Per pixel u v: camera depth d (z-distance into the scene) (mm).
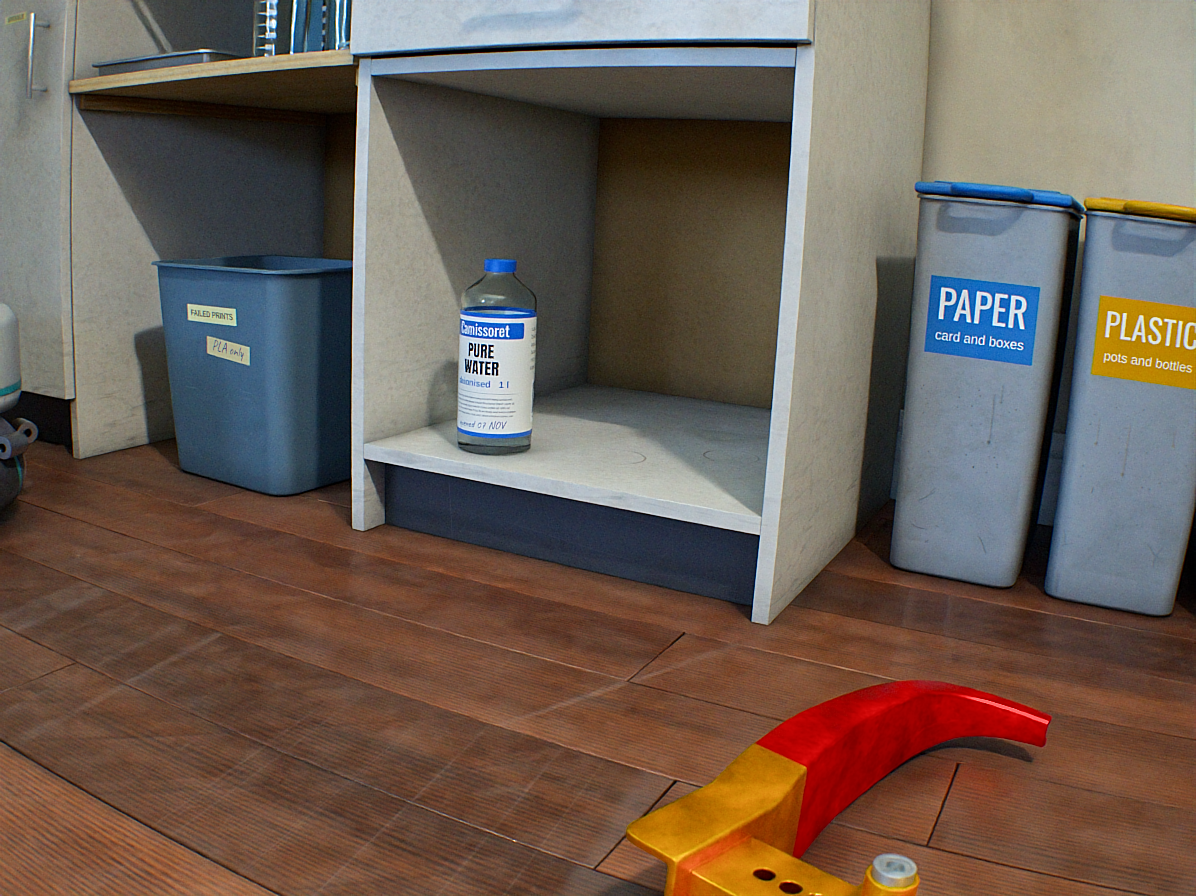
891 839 662
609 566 1143
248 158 1705
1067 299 1198
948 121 1381
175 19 1506
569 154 1538
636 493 1070
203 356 1376
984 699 769
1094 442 1061
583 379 1689
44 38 1362
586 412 1466
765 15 891
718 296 1567
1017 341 1080
